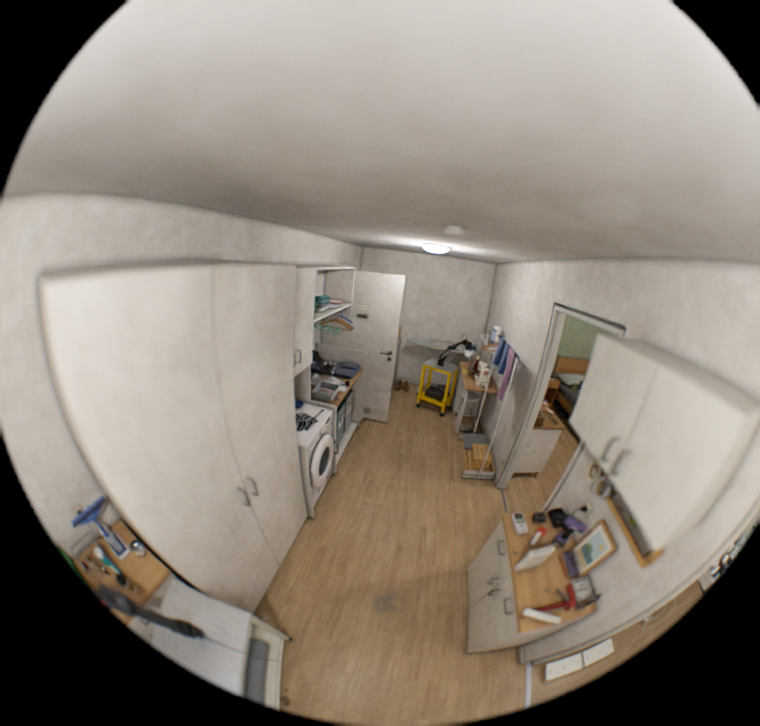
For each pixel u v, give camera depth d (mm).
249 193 883
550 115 247
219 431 788
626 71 99
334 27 140
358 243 3811
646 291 850
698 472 221
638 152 226
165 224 883
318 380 2603
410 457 2767
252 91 240
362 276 3121
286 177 700
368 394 3389
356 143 460
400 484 2315
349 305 3043
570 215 683
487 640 475
